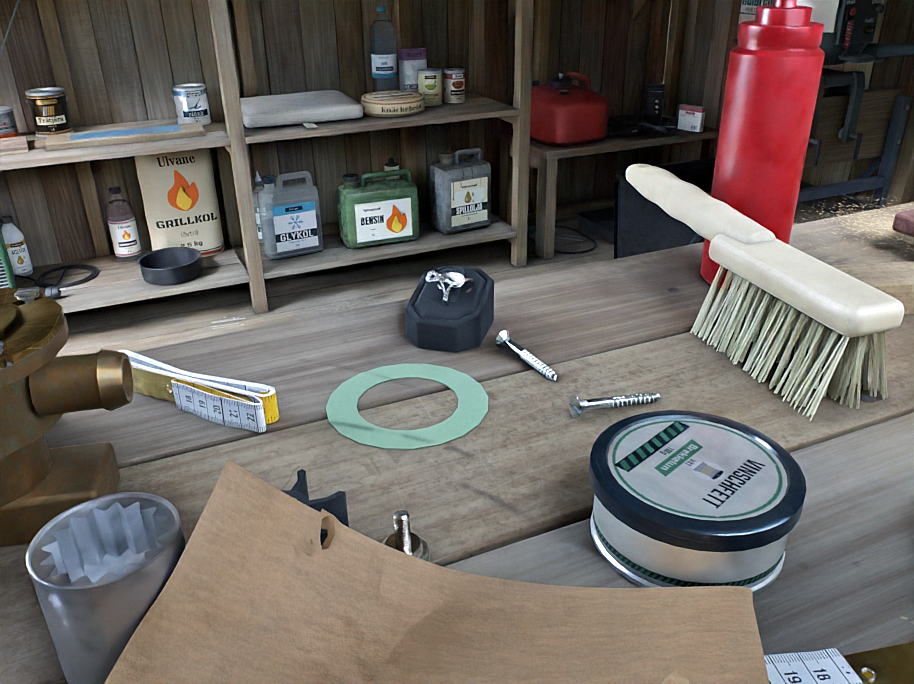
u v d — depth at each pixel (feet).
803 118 1.585
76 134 7.647
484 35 9.889
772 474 0.979
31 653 0.892
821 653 0.806
